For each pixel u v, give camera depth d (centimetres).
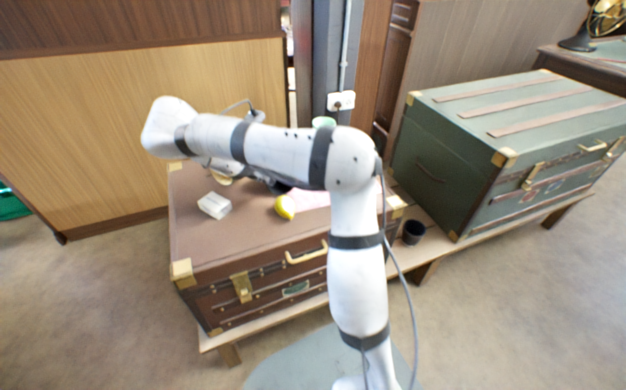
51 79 95.4
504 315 117.6
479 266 135.0
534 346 108.8
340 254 41.1
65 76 96.3
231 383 97.4
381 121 183.8
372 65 145.5
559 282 129.7
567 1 166.3
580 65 137.8
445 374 101.0
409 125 118.0
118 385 96.2
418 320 115.1
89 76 98.9
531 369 102.9
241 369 100.6
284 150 37.2
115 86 103.9
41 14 84.6
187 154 45.0
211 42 106.9
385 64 166.4
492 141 87.4
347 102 126.5
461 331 112.3
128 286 123.1
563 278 131.3
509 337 111.0
